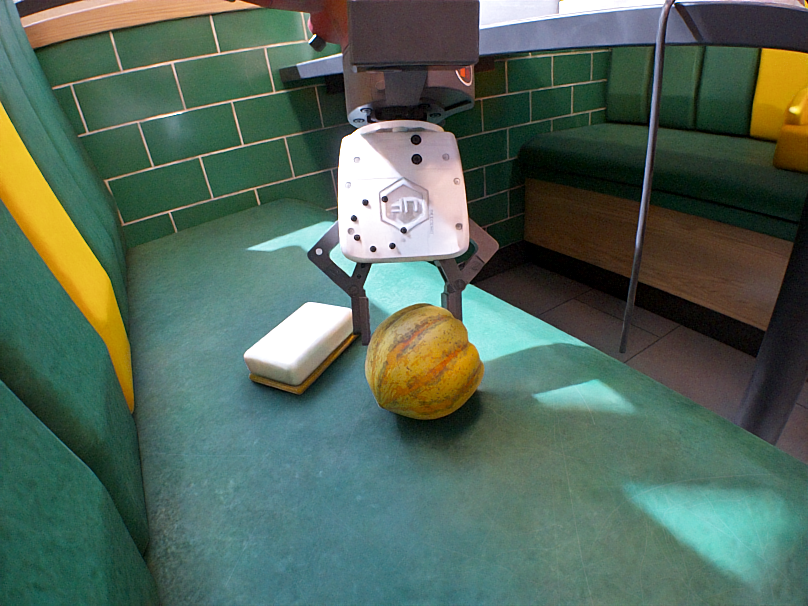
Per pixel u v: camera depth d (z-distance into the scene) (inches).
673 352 42.58
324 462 13.24
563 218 53.89
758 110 42.35
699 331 44.51
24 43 23.72
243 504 12.31
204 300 24.40
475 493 11.54
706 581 8.49
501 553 10.02
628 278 50.18
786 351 21.78
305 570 10.36
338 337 17.57
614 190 44.53
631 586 8.79
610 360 16.38
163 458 14.31
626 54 53.47
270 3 12.41
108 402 11.10
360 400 15.37
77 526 6.46
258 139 38.86
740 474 10.46
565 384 14.46
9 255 9.34
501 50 16.16
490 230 57.90
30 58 24.04
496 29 15.93
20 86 18.17
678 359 41.57
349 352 17.94
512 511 10.91
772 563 8.37
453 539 10.53
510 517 10.78
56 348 9.47
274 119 38.87
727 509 9.76
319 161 42.57
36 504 5.75
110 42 30.06
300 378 15.91
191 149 36.31
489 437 13.08
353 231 13.03
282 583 10.14
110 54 30.40
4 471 5.45
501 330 17.61
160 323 22.86
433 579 9.75
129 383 16.26
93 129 31.87
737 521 9.44
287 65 37.54
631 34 11.76
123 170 34.19
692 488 10.46
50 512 5.98
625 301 51.74
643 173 40.78
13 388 7.55
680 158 38.95
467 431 13.42
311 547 10.89
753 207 33.05
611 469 11.43
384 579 9.92
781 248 33.67
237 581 10.30
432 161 12.92
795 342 21.24
